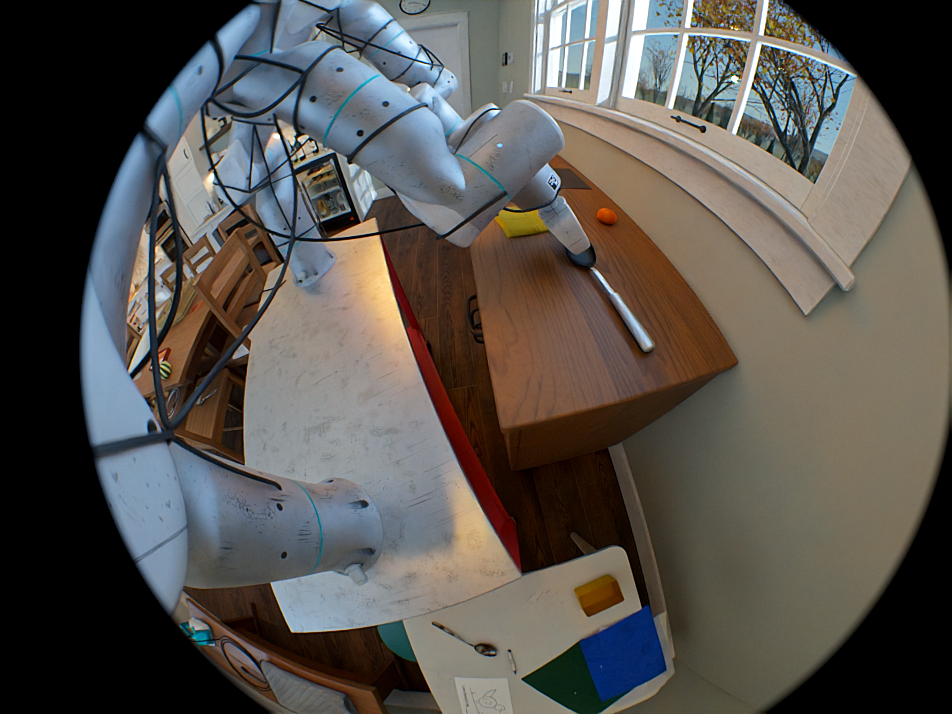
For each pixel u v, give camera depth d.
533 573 0.475
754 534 0.317
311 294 0.527
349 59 0.104
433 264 1.812
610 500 0.993
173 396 0.622
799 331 0.256
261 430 0.330
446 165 0.229
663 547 0.682
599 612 0.369
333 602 0.194
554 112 0.891
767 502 0.305
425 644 0.335
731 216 0.333
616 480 1.042
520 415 0.341
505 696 0.244
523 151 0.245
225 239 0.908
